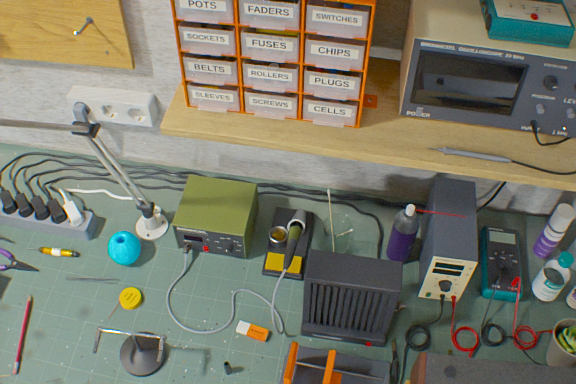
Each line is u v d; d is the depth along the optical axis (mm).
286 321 1131
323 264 983
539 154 884
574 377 952
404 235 1128
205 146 1325
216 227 1150
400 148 881
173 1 771
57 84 1236
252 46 807
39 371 1039
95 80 1210
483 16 833
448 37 804
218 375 1056
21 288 1149
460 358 976
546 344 1106
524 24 777
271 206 1304
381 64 1003
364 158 880
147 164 1370
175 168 1365
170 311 1130
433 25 822
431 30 813
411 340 1111
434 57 817
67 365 1051
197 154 1352
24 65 1203
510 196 1295
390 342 1108
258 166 1352
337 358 1077
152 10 1046
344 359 1076
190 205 1181
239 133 891
